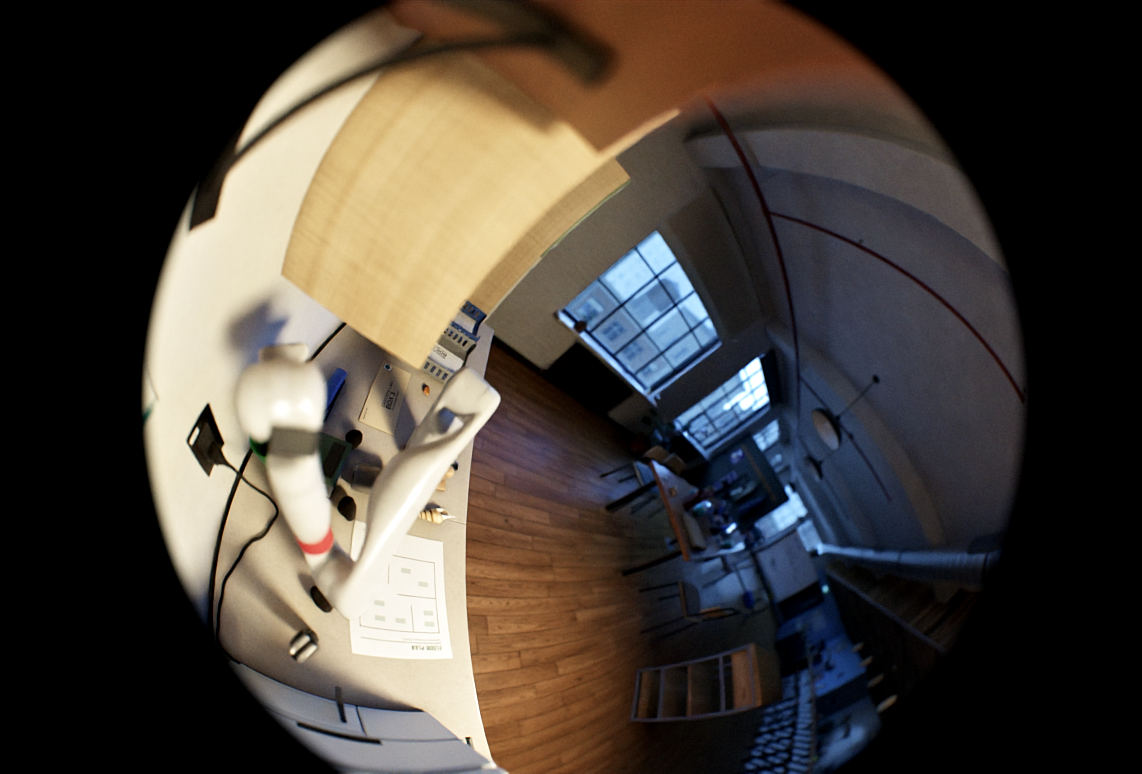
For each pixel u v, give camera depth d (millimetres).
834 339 1973
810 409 3782
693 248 2357
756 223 1997
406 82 71
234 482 129
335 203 143
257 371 88
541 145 181
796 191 1119
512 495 1741
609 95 70
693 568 3235
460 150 164
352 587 190
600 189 928
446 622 354
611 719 807
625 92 61
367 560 227
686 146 1535
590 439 3268
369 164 132
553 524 1864
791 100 409
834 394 2210
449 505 565
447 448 377
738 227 2213
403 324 287
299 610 130
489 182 200
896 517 1471
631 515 2872
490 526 1429
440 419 455
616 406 3686
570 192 920
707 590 3110
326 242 170
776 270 2327
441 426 458
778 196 1360
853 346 1664
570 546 1838
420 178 172
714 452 5561
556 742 522
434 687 218
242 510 122
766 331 3355
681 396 4032
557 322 2776
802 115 456
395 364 658
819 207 1024
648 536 2857
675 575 2721
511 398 2462
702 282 2665
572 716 731
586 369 3133
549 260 2285
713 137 1160
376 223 187
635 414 4112
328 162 99
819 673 1510
